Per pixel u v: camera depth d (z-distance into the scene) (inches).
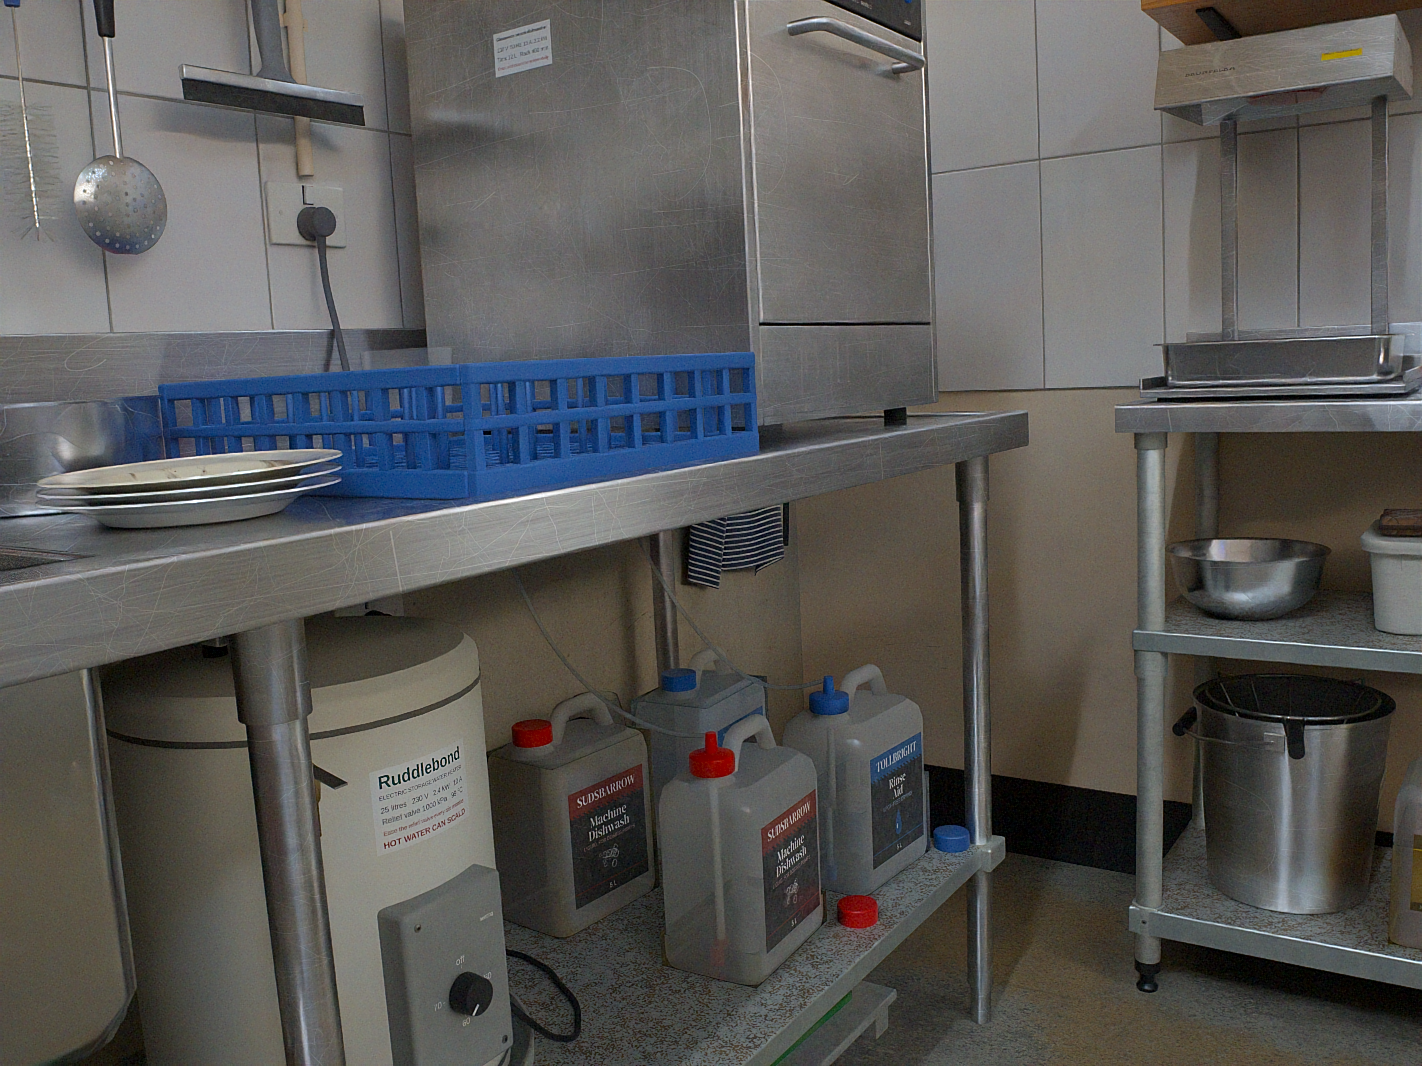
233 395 40.74
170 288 54.32
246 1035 40.24
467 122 58.28
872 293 59.65
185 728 38.89
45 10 49.01
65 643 23.36
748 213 50.36
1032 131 85.27
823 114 55.12
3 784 25.76
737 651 94.57
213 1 55.38
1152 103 80.39
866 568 98.18
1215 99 64.70
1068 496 87.85
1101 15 81.40
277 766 29.63
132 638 24.51
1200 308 80.56
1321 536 78.48
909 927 60.32
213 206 55.92
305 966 30.39
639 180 53.00
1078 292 85.08
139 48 52.51
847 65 56.83
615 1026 51.17
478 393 34.86
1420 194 72.22
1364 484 76.57
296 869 30.06
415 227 66.07
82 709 27.19
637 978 55.20
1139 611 69.50
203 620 25.84
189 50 54.51
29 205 46.06
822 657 101.73
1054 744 91.10
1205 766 72.67
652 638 85.51
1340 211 74.89
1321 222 75.61
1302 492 78.78
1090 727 89.31
